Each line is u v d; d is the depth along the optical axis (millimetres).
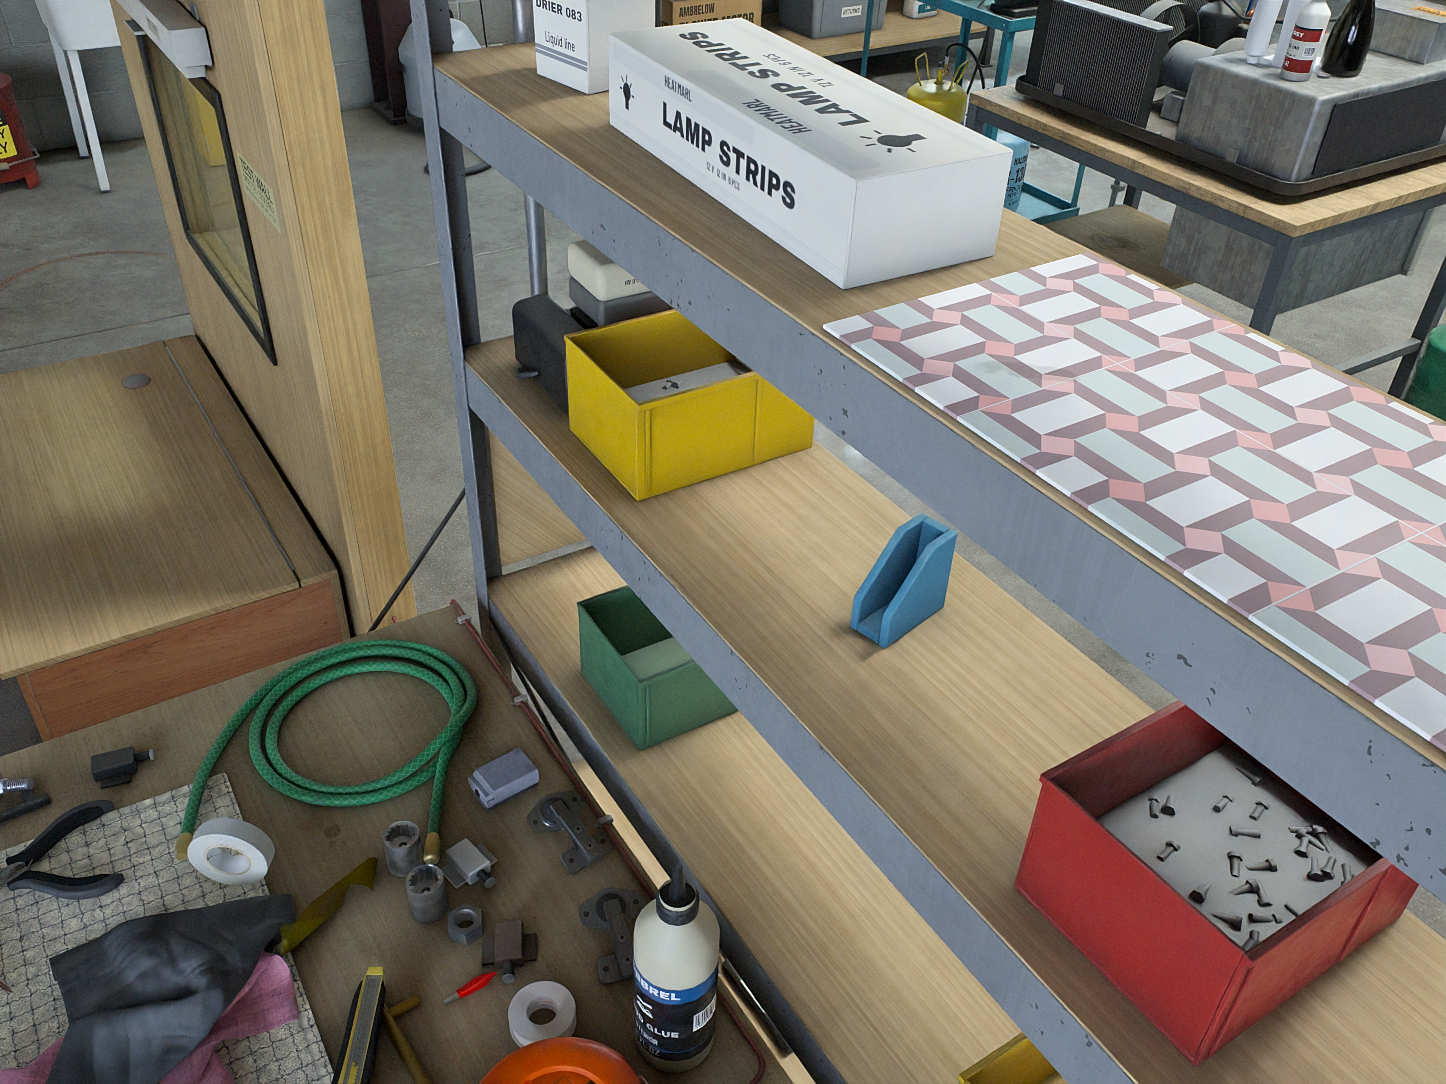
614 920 1106
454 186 1217
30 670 2092
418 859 1174
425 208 4745
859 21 6167
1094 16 3333
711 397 1075
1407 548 558
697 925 944
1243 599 525
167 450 2619
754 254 802
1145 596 555
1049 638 963
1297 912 726
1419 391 3345
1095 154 3355
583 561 1544
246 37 1718
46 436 2647
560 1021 1042
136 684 2215
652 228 849
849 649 946
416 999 1064
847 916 1132
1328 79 2999
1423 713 473
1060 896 734
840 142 771
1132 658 574
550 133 976
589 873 1186
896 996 1068
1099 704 906
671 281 849
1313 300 3391
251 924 1106
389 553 2286
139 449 2619
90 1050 1008
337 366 2029
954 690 913
